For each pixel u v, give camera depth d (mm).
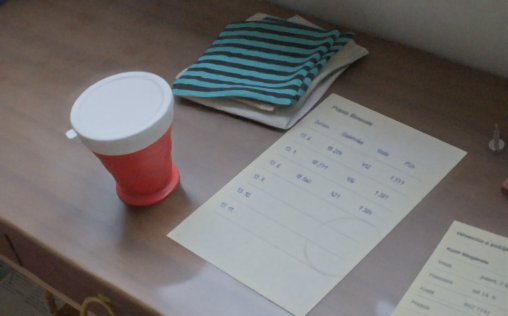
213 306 757
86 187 883
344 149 859
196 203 843
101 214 854
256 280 768
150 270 796
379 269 755
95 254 820
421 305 722
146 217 841
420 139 850
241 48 971
